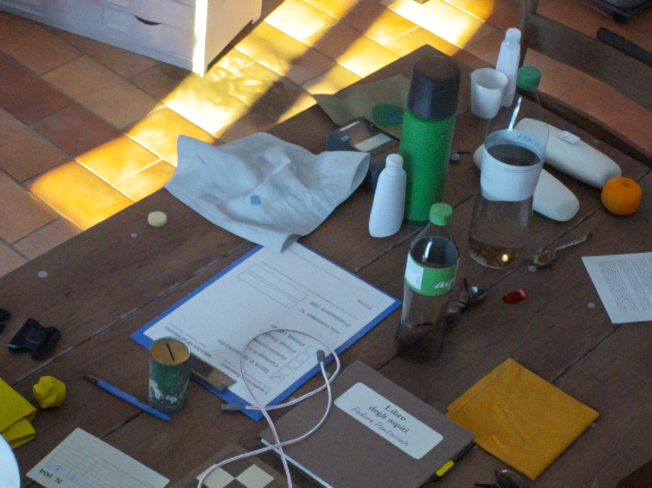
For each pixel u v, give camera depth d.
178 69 4.057
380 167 2.454
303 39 4.224
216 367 2.151
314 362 2.175
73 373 2.123
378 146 2.490
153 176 3.711
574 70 4.226
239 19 4.148
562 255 2.403
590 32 4.381
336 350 2.198
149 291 2.262
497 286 2.335
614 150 2.627
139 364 2.148
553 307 2.310
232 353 2.175
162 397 2.066
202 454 2.033
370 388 2.129
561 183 2.478
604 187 2.489
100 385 2.103
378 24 4.309
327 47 4.198
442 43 4.263
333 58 4.159
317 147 2.560
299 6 4.345
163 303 2.246
